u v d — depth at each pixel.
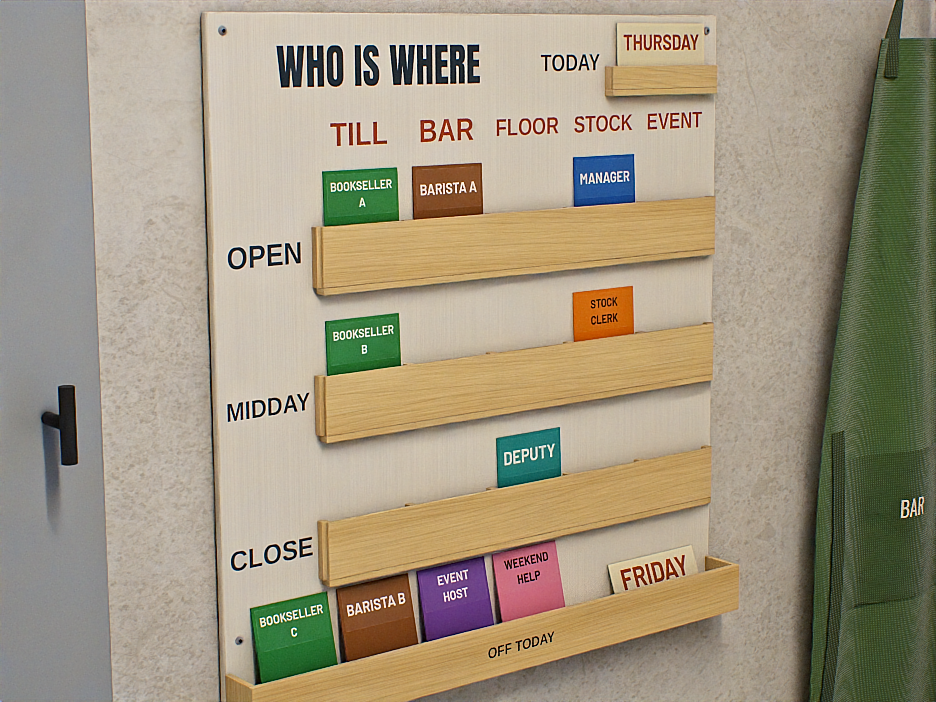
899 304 1.997
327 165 1.551
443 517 1.662
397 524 1.630
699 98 1.813
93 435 1.340
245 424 1.533
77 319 1.321
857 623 2.038
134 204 1.457
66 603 1.344
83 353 1.327
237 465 1.533
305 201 1.542
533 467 1.734
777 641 2.007
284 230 1.533
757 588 1.975
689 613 1.832
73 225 1.310
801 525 2.008
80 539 1.344
